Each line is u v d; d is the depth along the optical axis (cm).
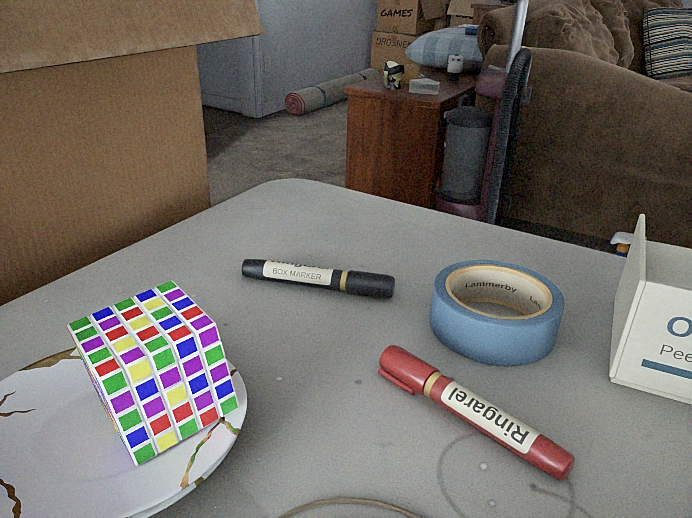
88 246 60.9
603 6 255.0
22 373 36.4
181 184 70.3
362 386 39.7
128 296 48.9
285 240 59.1
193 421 31.9
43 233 56.0
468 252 58.1
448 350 43.6
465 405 36.1
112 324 31.5
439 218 65.3
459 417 36.7
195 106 69.0
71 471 30.6
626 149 188.3
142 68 60.9
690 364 38.0
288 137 344.1
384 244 59.0
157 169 66.3
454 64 242.6
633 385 40.4
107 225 62.3
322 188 72.3
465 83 242.9
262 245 58.0
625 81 185.3
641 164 189.2
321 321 46.5
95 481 29.8
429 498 31.8
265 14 361.3
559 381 40.9
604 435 36.5
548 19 205.9
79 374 37.3
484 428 35.2
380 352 43.1
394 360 39.5
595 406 38.8
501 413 35.2
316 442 35.1
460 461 34.2
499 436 34.6
